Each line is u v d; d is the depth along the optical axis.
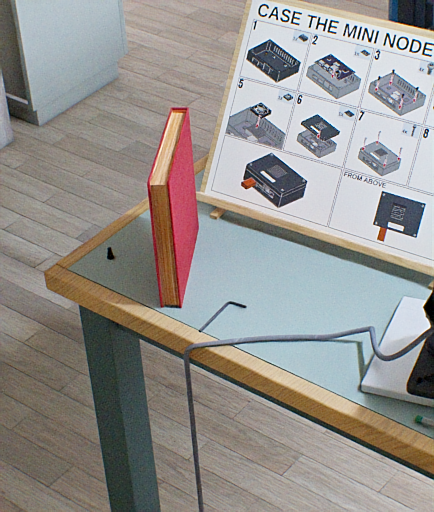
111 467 2.186
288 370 1.755
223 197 2.039
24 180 3.523
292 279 1.908
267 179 2.001
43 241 3.299
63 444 2.730
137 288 1.913
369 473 2.614
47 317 3.061
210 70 3.932
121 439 2.121
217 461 2.665
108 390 2.070
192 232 1.955
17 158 3.611
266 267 1.934
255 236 1.996
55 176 3.529
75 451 2.712
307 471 2.629
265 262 1.943
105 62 3.851
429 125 1.874
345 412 1.685
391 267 1.916
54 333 3.014
